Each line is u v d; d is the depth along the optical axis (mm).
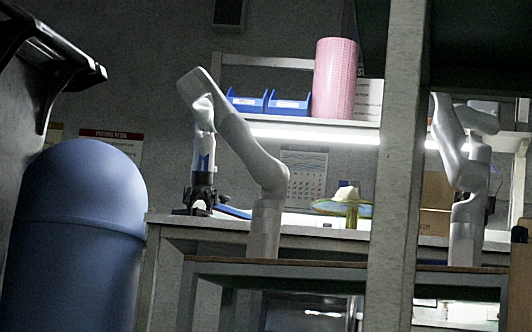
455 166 3370
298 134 4596
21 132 3169
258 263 3427
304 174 7274
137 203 4108
